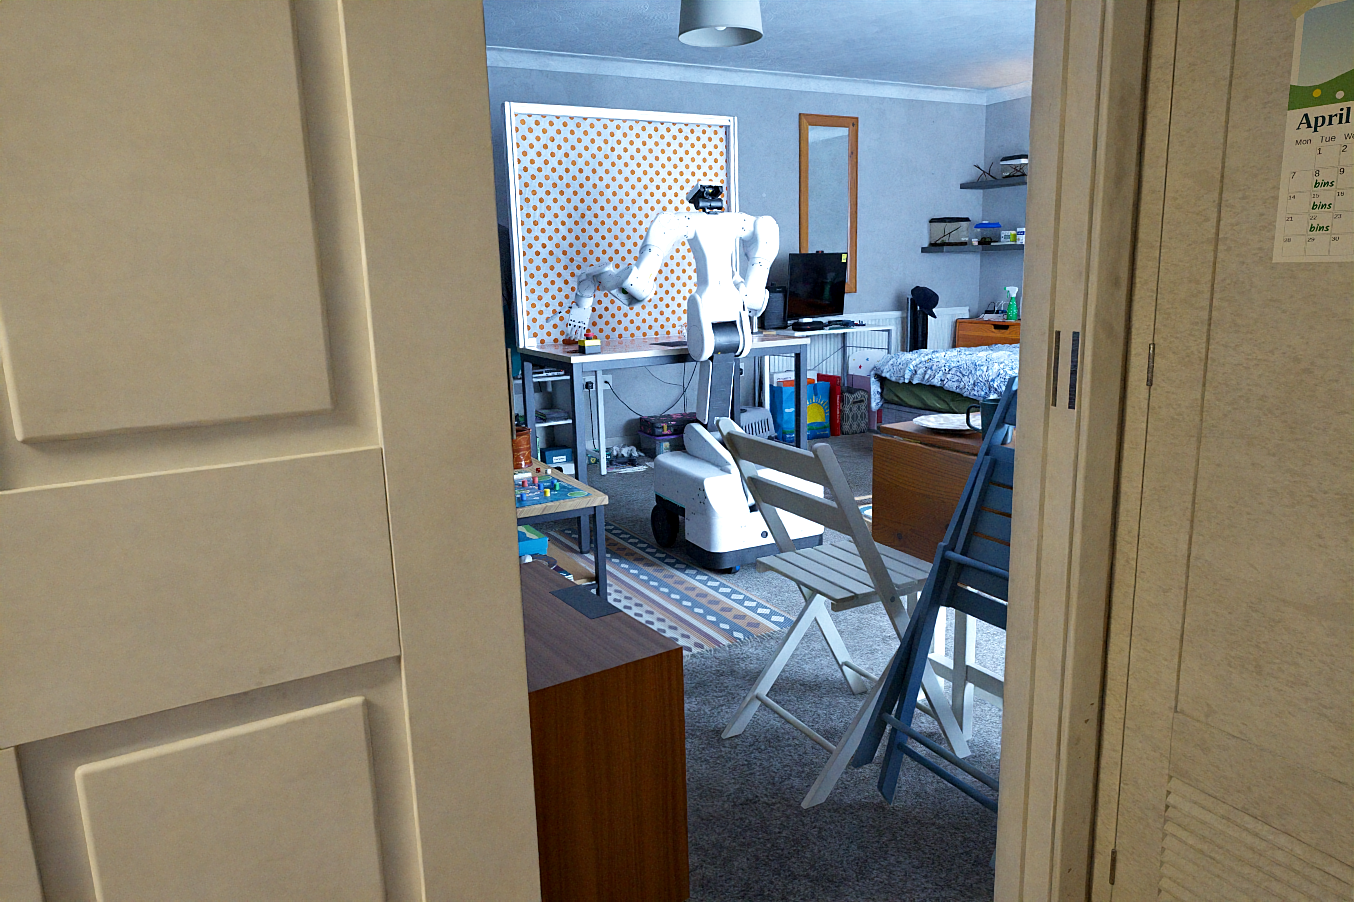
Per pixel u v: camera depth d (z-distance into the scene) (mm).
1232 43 1145
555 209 4045
